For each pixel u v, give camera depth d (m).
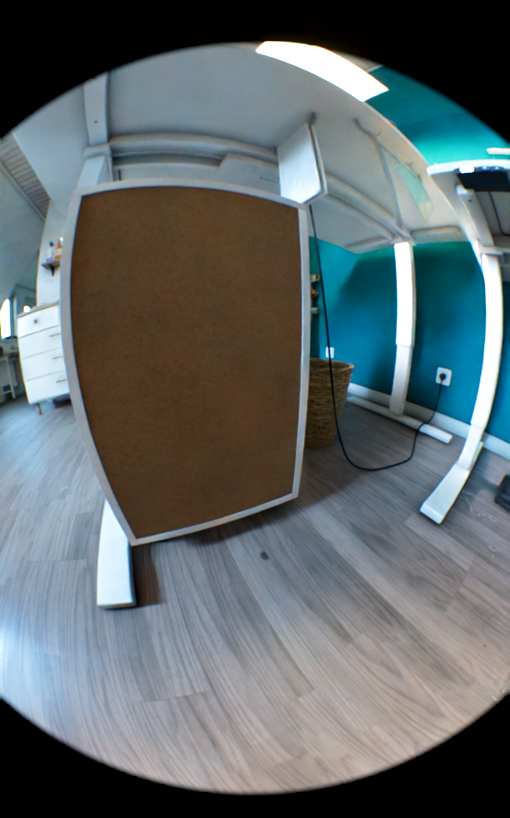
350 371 0.683
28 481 0.498
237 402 0.316
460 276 0.564
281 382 0.337
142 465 0.282
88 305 0.185
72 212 0.117
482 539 0.267
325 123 0.141
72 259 0.150
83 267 0.163
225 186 0.185
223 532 0.432
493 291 0.277
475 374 0.654
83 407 0.220
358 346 1.338
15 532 0.290
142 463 0.282
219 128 0.182
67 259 0.146
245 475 0.369
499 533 0.251
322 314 1.575
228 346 0.282
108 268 0.179
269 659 0.180
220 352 0.280
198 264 0.225
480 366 0.619
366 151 0.207
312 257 1.470
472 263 0.469
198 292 0.239
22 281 1.936
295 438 0.390
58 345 1.116
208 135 0.205
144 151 0.193
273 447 0.375
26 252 1.178
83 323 0.189
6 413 1.329
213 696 0.116
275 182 0.389
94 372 0.216
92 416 0.230
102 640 0.162
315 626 0.227
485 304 0.499
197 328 0.256
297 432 0.388
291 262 0.273
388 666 0.124
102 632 0.176
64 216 0.346
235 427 0.329
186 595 0.285
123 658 0.145
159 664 0.154
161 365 0.252
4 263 0.907
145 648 0.175
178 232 0.196
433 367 0.876
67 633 0.142
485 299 0.489
